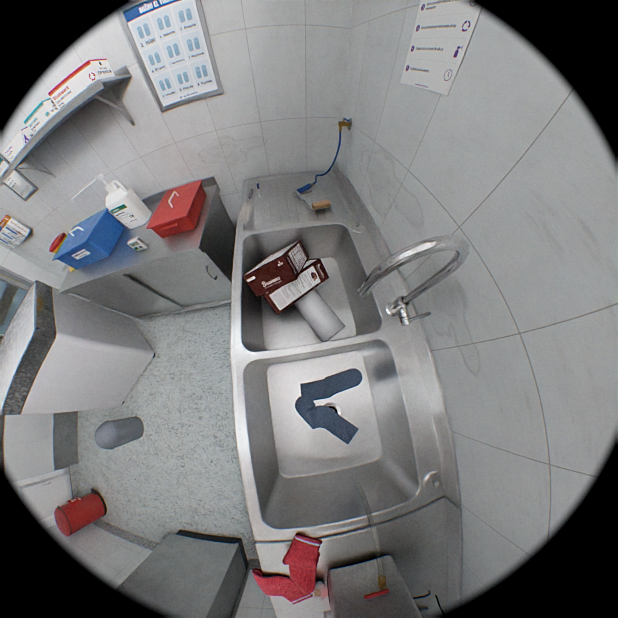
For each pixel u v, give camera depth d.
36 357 0.381
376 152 0.470
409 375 0.424
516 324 0.178
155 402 1.114
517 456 0.135
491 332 0.227
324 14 0.213
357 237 0.642
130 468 0.830
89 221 0.582
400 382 0.419
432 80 0.173
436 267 0.356
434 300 0.379
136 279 0.796
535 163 0.097
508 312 0.192
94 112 0.287
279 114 0.590
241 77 0.411
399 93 0.269
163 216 0.613
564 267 0.099
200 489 0.840
